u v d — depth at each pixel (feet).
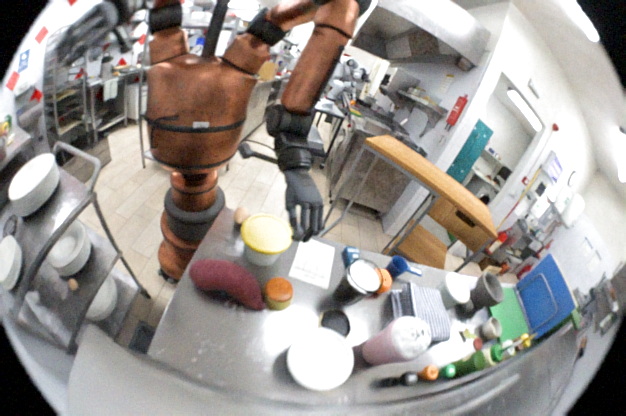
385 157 3.920
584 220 4.061
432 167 4.424
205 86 1.437
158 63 1.281
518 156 10.516
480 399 0.300
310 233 1.084
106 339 0.278
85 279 1.417
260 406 0.341
